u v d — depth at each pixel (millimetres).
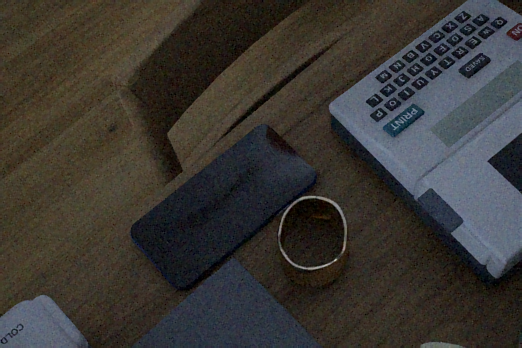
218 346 681
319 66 812
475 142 694
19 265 1541
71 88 1690
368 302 715
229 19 817
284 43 1710
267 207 745
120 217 1571
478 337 698
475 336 699
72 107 1672
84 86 1691
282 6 866
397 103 730
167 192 765
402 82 742
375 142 715
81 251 1546
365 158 752
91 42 1733
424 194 678
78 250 1547
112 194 1591
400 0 839
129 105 764
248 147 770
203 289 701
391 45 818
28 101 1682
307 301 718
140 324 716
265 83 954
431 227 726
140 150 1626
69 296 729
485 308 708
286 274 722
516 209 669
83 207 1582
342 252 698
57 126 1656
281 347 679
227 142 783
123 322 718
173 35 762
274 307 692
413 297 715
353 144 755
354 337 703
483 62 736
